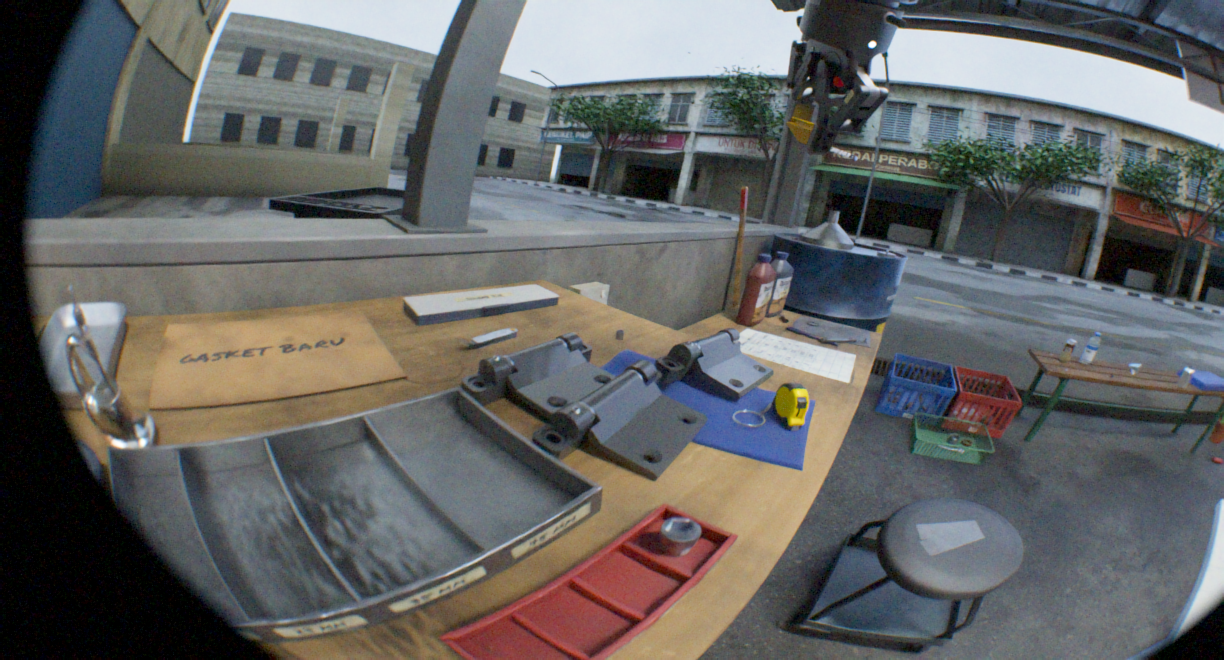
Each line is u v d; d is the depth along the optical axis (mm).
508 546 108
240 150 2957
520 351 305
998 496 827
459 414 233
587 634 70
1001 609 287
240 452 73
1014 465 1006
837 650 285
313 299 339
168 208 1537
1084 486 740
